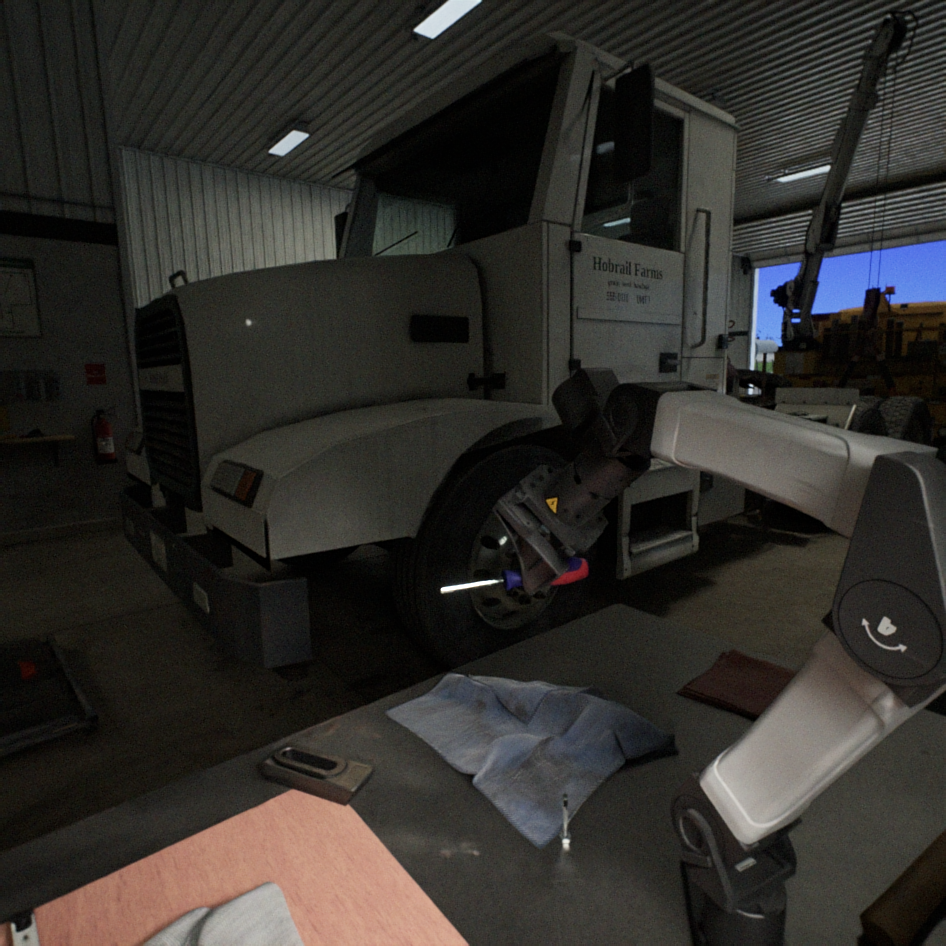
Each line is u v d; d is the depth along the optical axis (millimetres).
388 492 2034
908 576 313
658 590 3675
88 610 3539
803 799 420
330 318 2494
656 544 3059
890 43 6518
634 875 577
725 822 457
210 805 684
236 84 8689
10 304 4876
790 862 485
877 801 669
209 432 2309
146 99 9087
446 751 769
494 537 2464
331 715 2388
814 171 12417
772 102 9633
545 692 821
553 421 2510
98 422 5276
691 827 481
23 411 5015
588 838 624
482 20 7210
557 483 614
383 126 10244
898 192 13748
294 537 1838
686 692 894
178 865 599
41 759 2146
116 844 629
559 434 2809
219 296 2312
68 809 1891
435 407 2327
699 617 3261
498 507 620
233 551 4694
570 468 601
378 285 2611
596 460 568
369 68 8309
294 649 1910
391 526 2057
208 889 570
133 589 3881
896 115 10230
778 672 940
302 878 581
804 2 7009
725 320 3664
